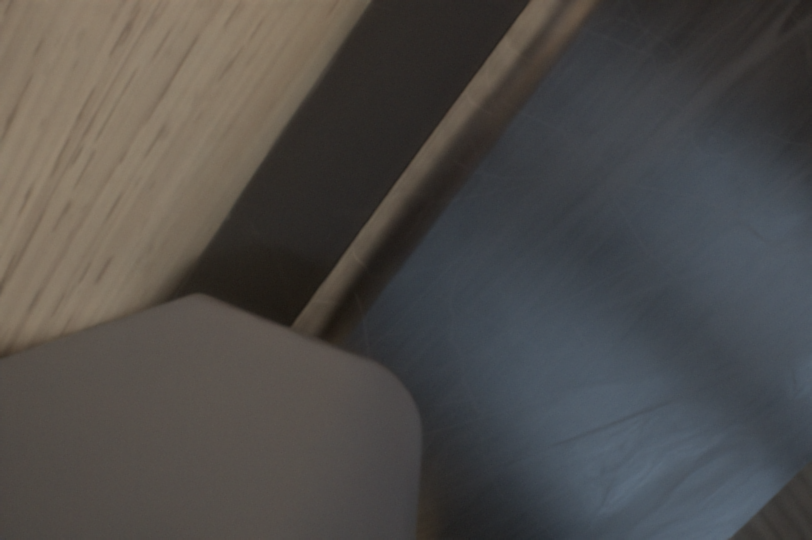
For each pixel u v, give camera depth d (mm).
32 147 160
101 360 57
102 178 171
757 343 207
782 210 177
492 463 190
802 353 221
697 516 259
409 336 154
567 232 153
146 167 173
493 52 133
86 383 54
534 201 145
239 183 185
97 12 150
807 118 161
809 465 1723
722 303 189
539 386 179
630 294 172
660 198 158
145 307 195
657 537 256
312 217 161
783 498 1740
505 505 205
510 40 131
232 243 175
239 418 53
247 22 163
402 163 148
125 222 179
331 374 60
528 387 178
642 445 214
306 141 165
